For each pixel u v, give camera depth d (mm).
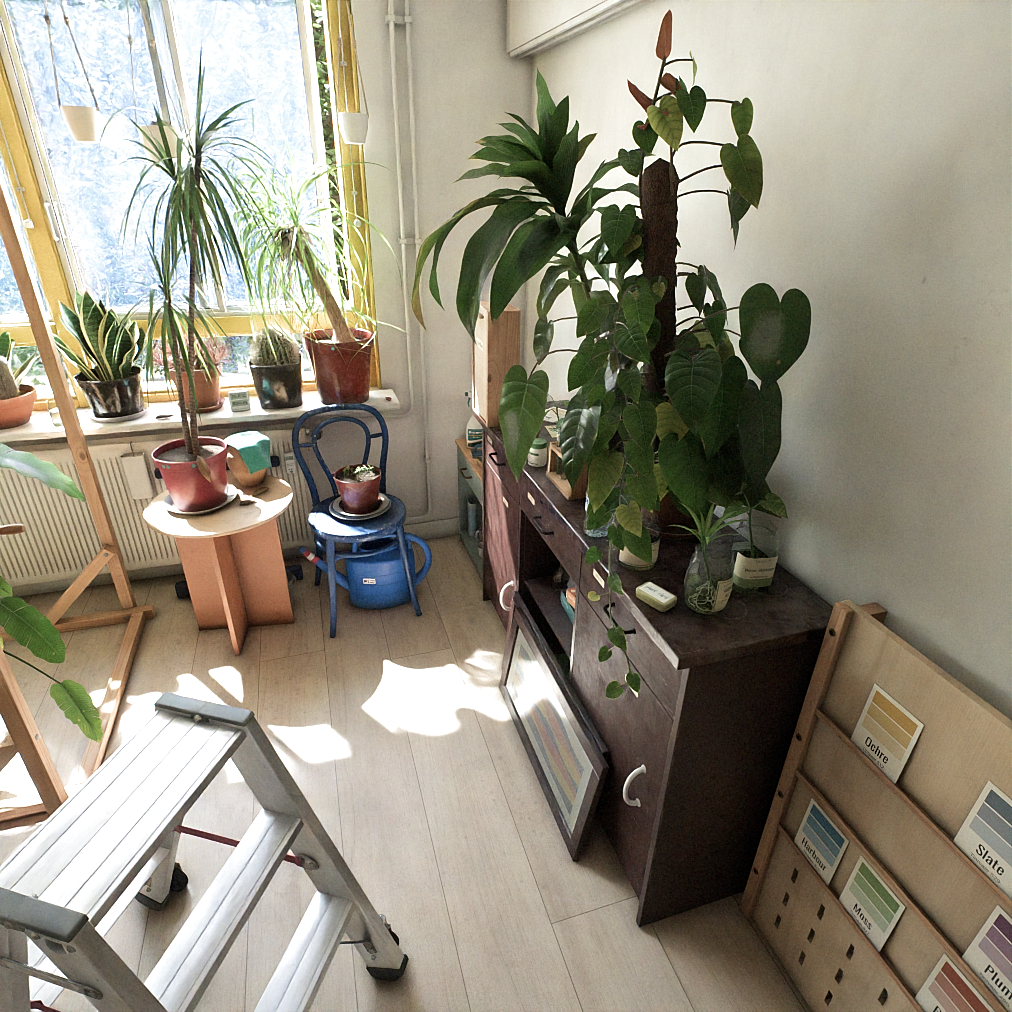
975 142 955
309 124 2453
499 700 2299
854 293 1196
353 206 2577
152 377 2227
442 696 2312
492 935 1585
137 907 1632
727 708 1304
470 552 3147
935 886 1086
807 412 1348
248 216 2364
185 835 1811
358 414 2918
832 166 1208
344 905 1361
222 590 2347
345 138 2320
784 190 1331
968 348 1004
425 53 2378
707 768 1380
